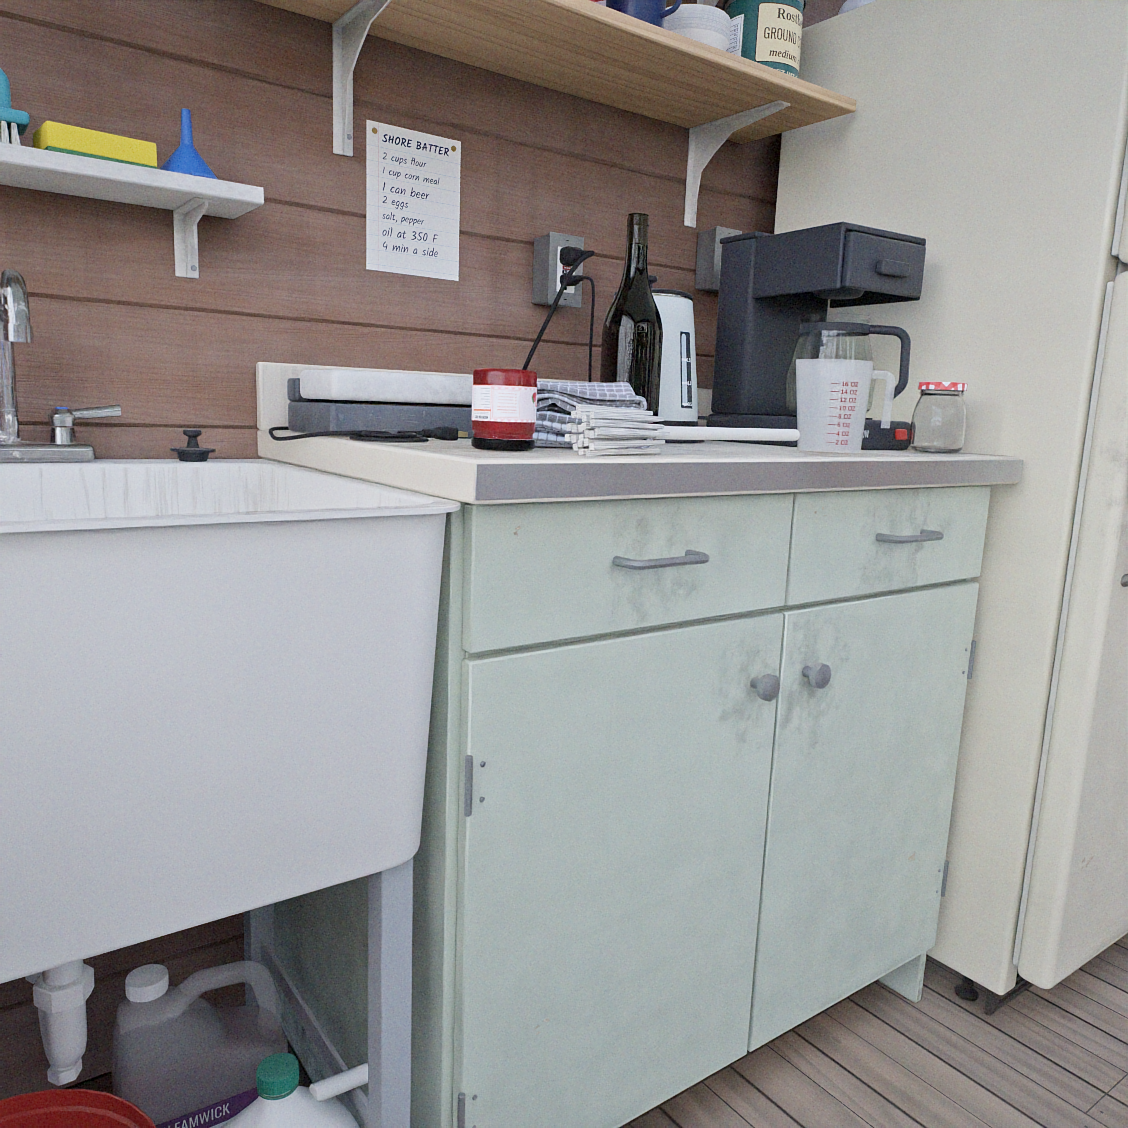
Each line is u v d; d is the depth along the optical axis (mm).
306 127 1194
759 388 1430
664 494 883
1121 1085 1300
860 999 1470
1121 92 1169
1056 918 1317
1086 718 1263
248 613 673
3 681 586
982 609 1372
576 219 1469
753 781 1089
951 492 1244
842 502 1103
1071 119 1220
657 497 923
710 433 988
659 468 871
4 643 582
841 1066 1316
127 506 1054
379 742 764
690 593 972
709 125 1545
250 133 1154
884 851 1294
